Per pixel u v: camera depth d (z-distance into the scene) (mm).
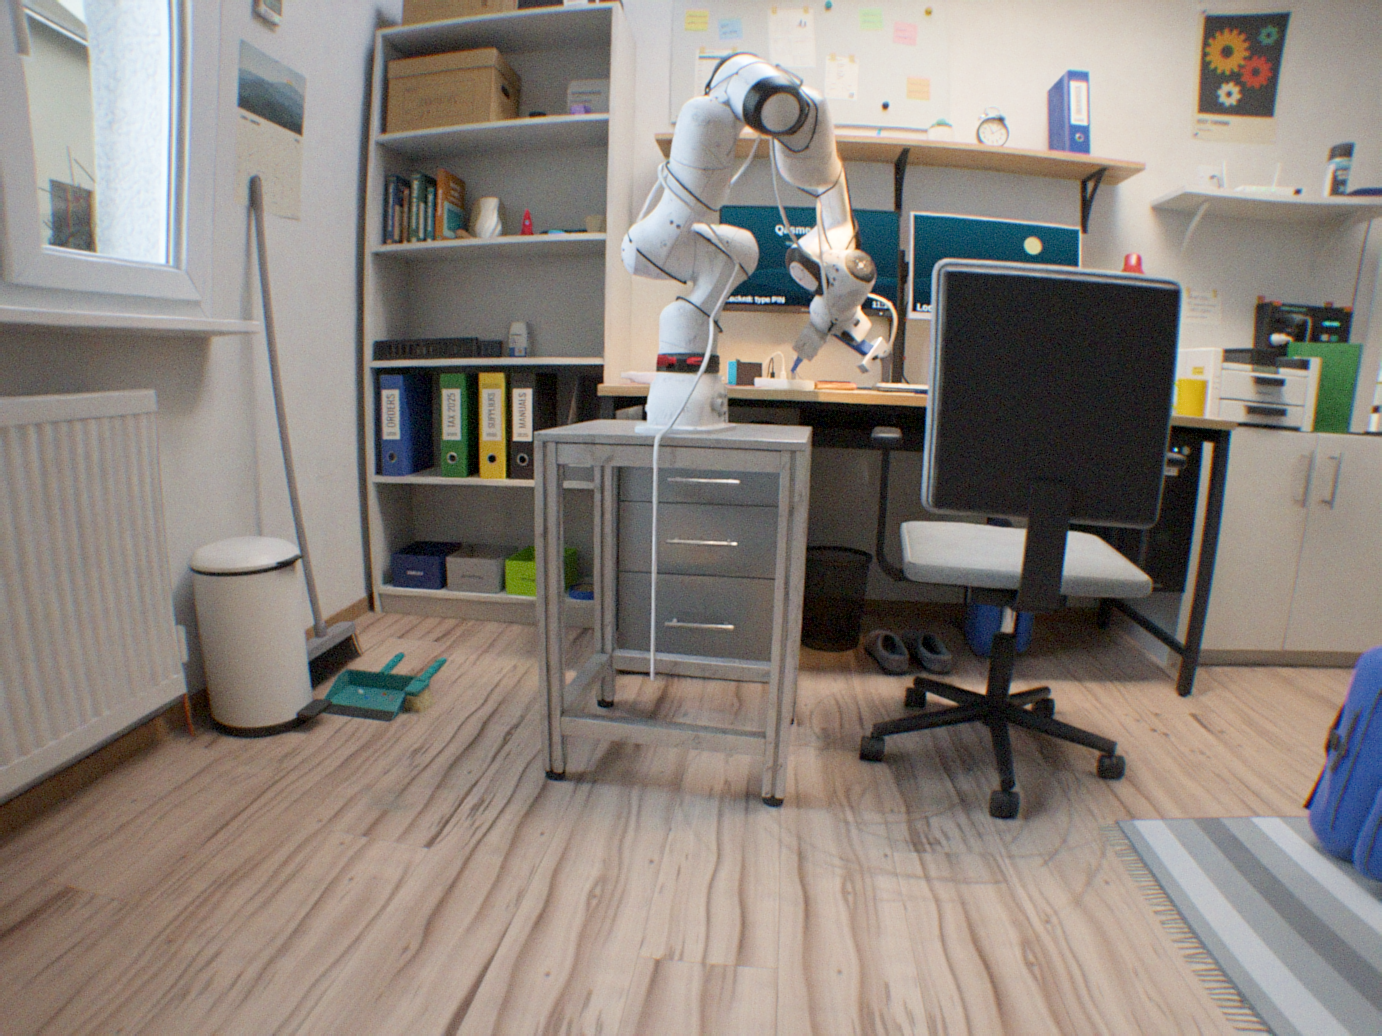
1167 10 2030
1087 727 1671
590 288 2464
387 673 1854
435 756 1544
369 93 2191
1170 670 2001
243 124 1626
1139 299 1086
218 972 869
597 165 2379
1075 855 1177
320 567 2201
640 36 2291
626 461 1319
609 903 1104
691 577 1946
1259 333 2154
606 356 2211
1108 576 1268
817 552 2348
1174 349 1091
